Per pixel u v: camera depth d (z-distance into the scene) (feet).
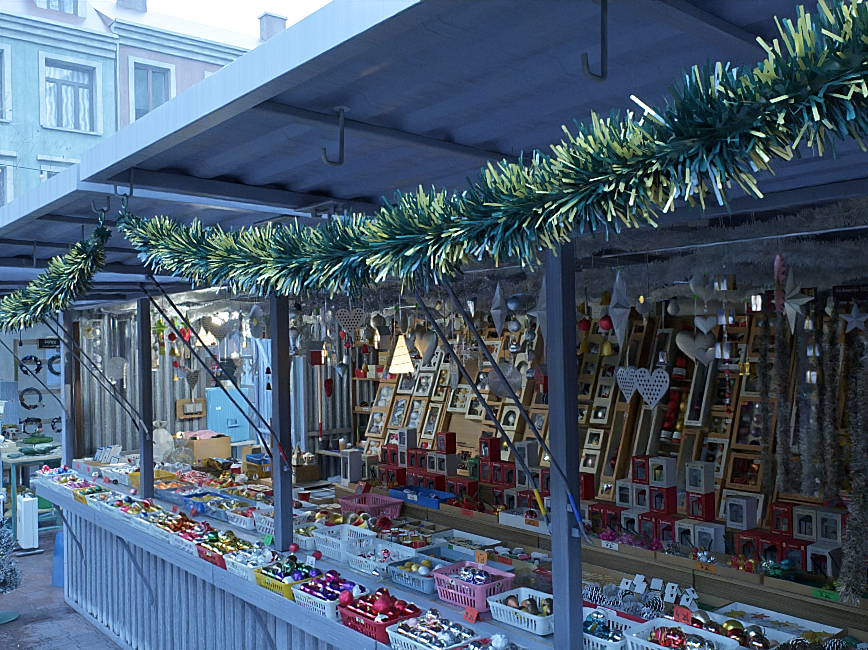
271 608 9.566
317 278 2.890
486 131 3.983
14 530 24.545
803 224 6.427
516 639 7.820
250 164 4.875
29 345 35.631
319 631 8.731
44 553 23.701
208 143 4.213
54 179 5.083
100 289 13.121
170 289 13.383
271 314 11.337
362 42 2.582
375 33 2.509
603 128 1.973
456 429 19.697
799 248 6.652
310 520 13.011
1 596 19.731
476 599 8.558
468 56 3.034
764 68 1.639
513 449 7.218
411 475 13.601
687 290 13.042
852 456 8.340
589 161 1.908
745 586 8.405
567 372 7.263
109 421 19.968
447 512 12.035
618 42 2.915
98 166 4.422
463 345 10.692
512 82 3.332
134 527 13.484
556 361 7.290
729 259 7.143
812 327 8.185
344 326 10.763
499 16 2.729
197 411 21.048
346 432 24.387
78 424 19.115
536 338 18.224
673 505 10.152
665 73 3.184
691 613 7.196
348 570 10.277
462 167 4.734
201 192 5.027
